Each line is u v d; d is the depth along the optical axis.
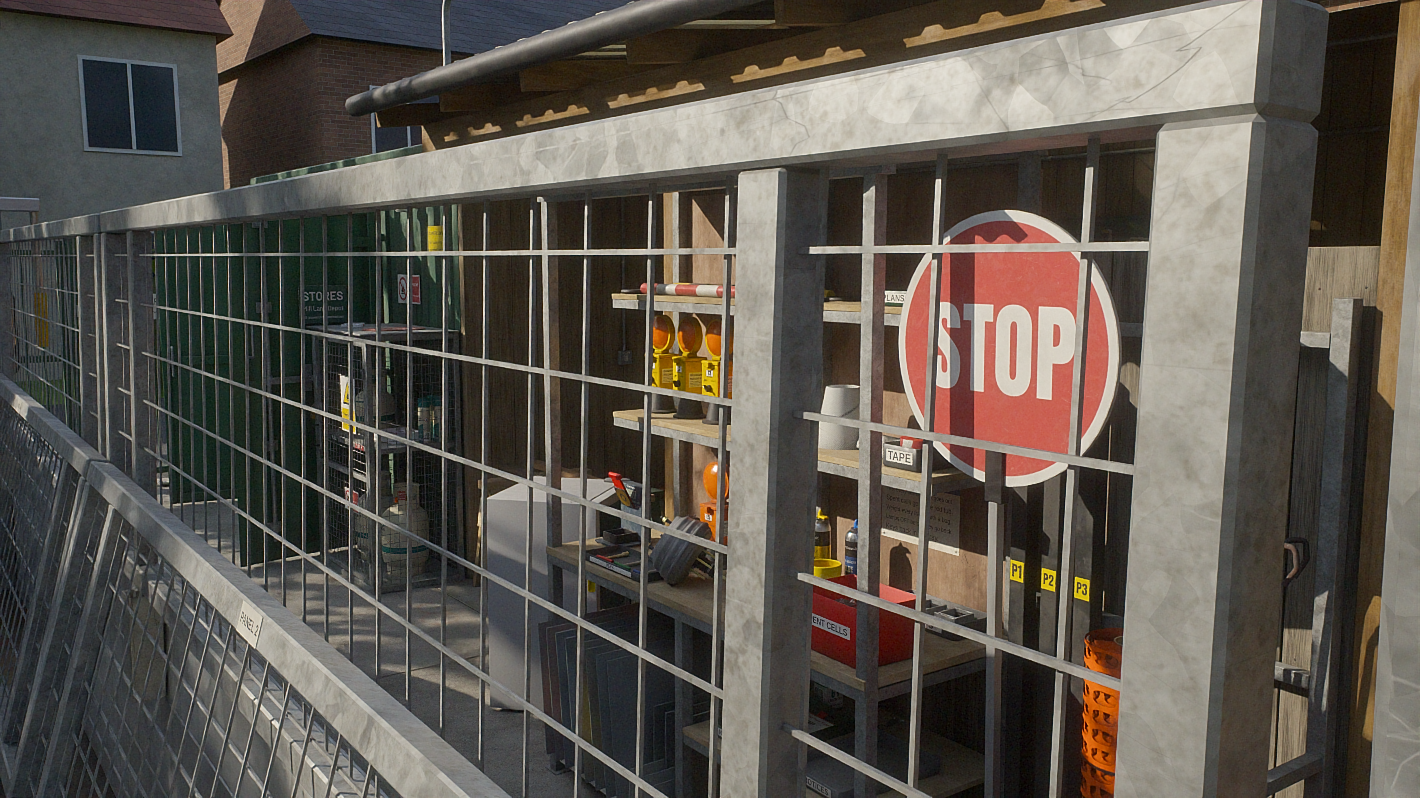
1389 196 2.229
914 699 0.344
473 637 5.455
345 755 0.879
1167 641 0.262
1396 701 0.200
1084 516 2.701
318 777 0.783
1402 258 2.218
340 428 7.028
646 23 3.589
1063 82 0.279
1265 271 0.247
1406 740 0.199
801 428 0.383
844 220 3.455
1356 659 2.340
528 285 6.427
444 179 0.578
